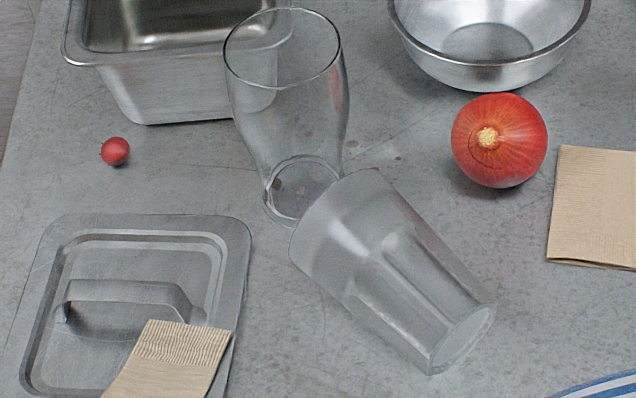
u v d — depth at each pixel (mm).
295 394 752
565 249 796
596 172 845
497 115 797
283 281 813
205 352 768
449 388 744
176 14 981
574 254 792
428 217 839
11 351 785
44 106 954
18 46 1135
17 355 783
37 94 964
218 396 747
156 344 783
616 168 846
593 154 858
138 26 983
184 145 909
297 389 754
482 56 943
